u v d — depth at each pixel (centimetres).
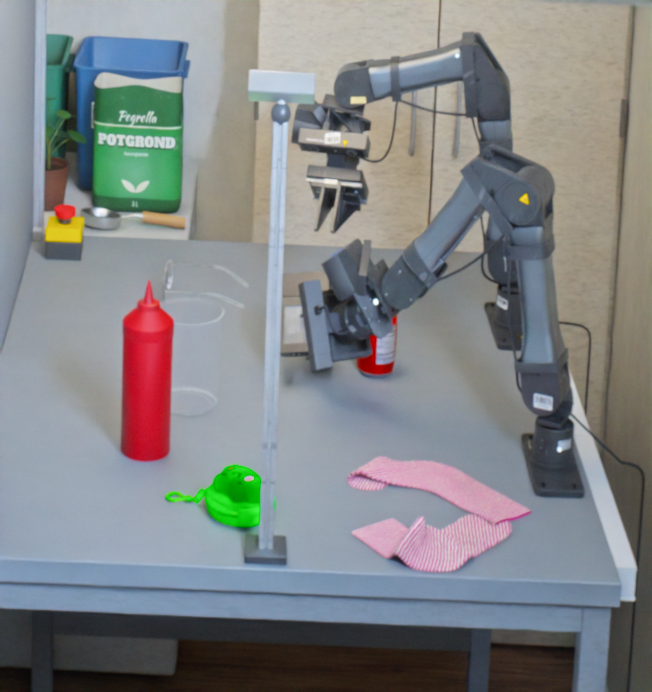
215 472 318.7
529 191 313.8
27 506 306.2
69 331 366.7
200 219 480.5
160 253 403.7
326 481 317.4
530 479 320.8
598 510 312.9
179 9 470.8
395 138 439.5
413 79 366.6
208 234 481.2
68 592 293.9
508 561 296.7
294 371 354.7
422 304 384.9
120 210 439.0
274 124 282.2
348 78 368.8
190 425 333.6
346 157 368.3
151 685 443.2
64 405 338.6
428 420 338.9
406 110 438.2
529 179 315.1
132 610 294.4
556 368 318.2
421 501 312.6
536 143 438.9
